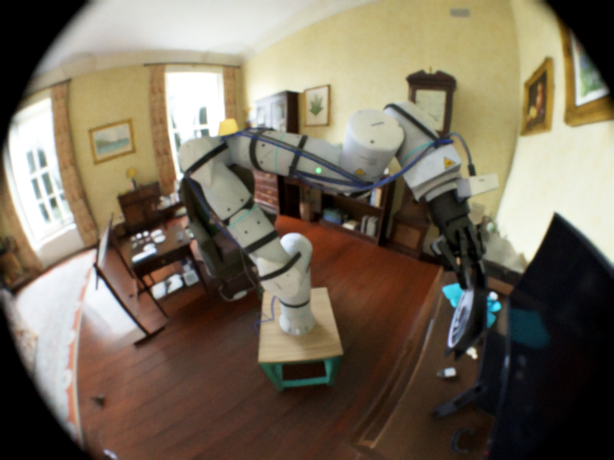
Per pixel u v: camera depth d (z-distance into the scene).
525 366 0.197
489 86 0.977
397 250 2.167
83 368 0.451
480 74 0.977
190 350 0.981
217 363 0.941
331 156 0.375
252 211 0.431
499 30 0.559
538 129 0.528
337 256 2.112
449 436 0.200
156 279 1.571
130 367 0.692
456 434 0.190
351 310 1.425
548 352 0.146
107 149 1.876
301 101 2.595
